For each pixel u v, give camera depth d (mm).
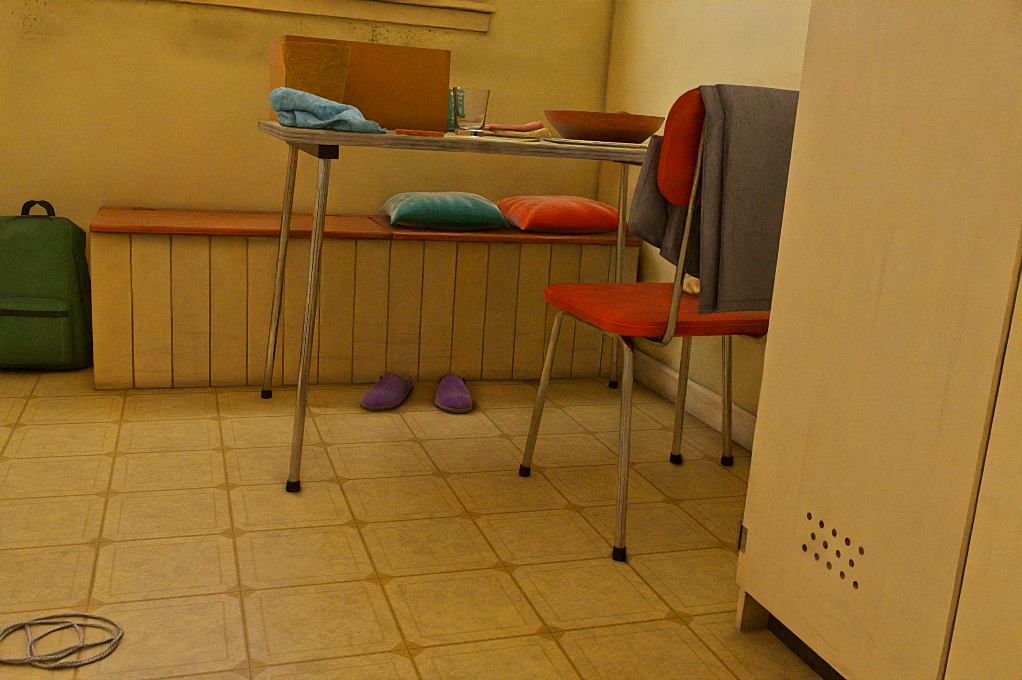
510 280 2890
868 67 1231
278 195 3032
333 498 1981
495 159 3232
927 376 1139
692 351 2760
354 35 2992
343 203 3103
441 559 1744
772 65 2375
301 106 1889
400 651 1439
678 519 1997
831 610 1312
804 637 1370
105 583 1577
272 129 2058
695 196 1669
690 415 2730
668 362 2897
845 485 1282
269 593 1582
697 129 1643
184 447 2209
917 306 1154
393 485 2071
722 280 1657
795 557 1388
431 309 2831
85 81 2784
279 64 2264
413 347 2841
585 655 1463
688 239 1695
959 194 1090
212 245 2590
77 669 1340
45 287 2661
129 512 1849
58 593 1536
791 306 1391
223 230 2564
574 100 3272
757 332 1863
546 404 2739
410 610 1559
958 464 1095
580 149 1994
